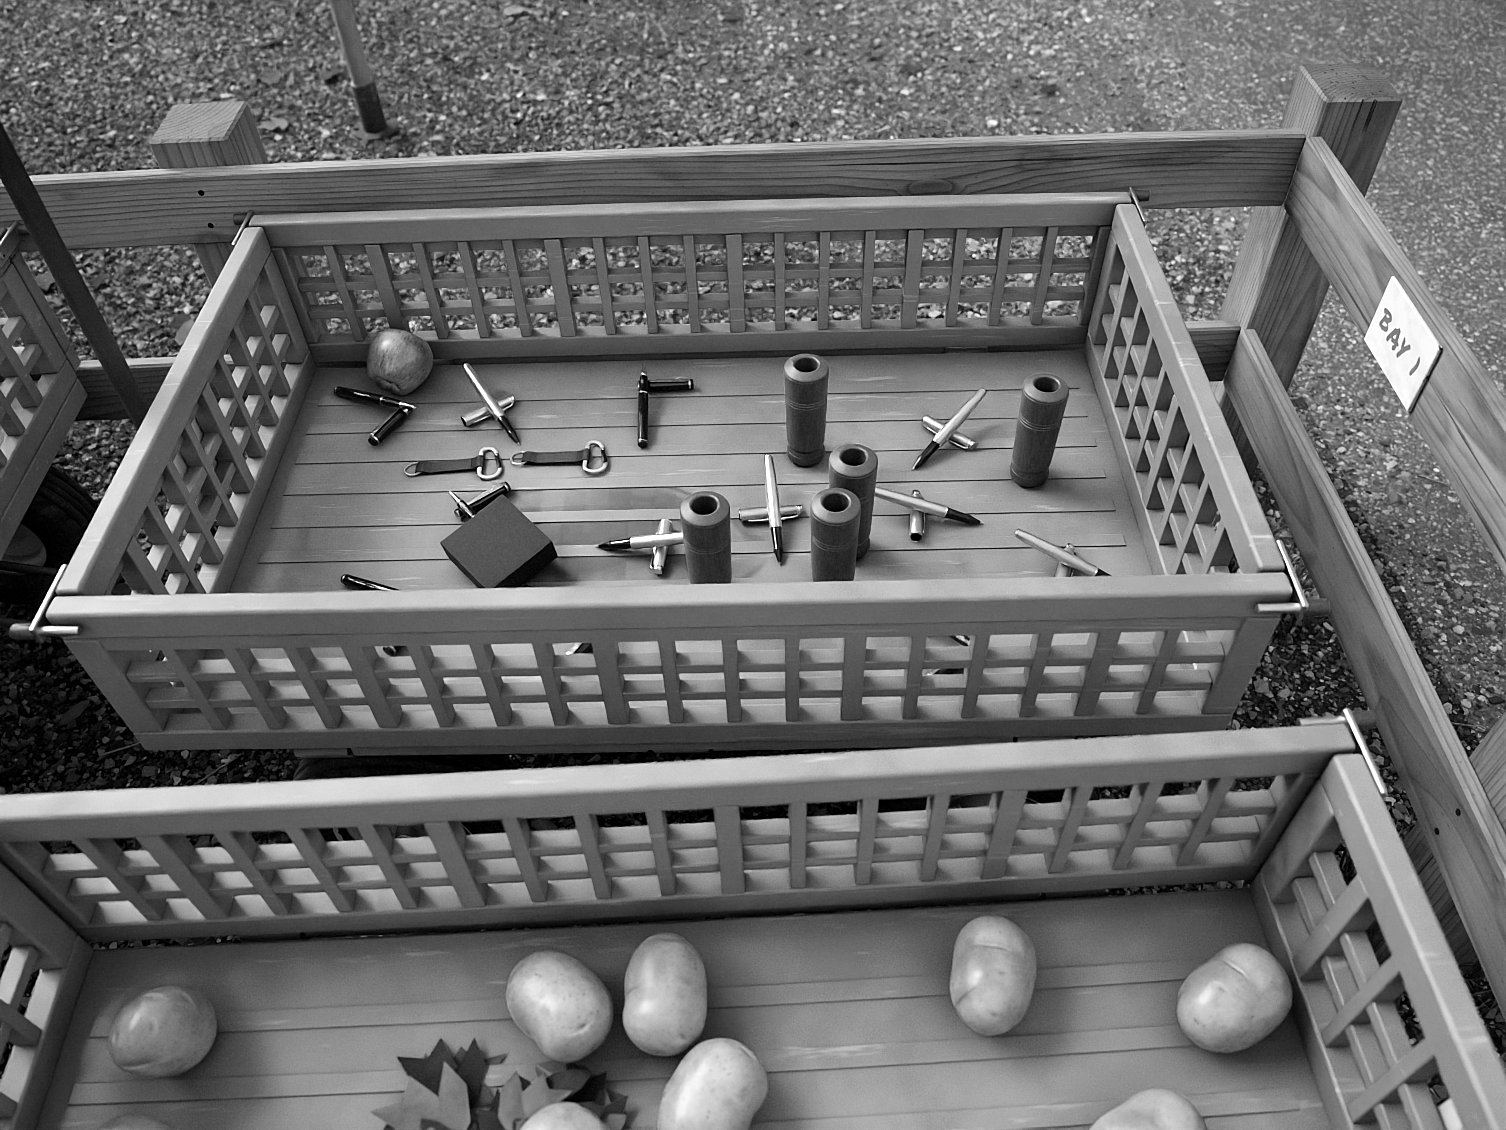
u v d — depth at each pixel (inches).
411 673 37.99
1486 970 38.67
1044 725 40.15
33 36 115.99
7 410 50.53
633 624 35.91
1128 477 48.62
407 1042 34.35
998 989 32.40
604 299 53.41
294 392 53.24
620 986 35.34
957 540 47.23
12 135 101.66
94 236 52.04
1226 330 57.31
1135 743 31.46
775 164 50.23
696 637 36.55
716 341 55.09
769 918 36.70
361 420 53.31
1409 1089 28.35
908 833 33.76
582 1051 32.60
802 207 49.88
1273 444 53.97
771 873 36.27
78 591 36.30
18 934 32.98
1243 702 58.09
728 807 31.94
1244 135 49.68
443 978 35.64
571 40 110.65
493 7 116.47
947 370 54.56
